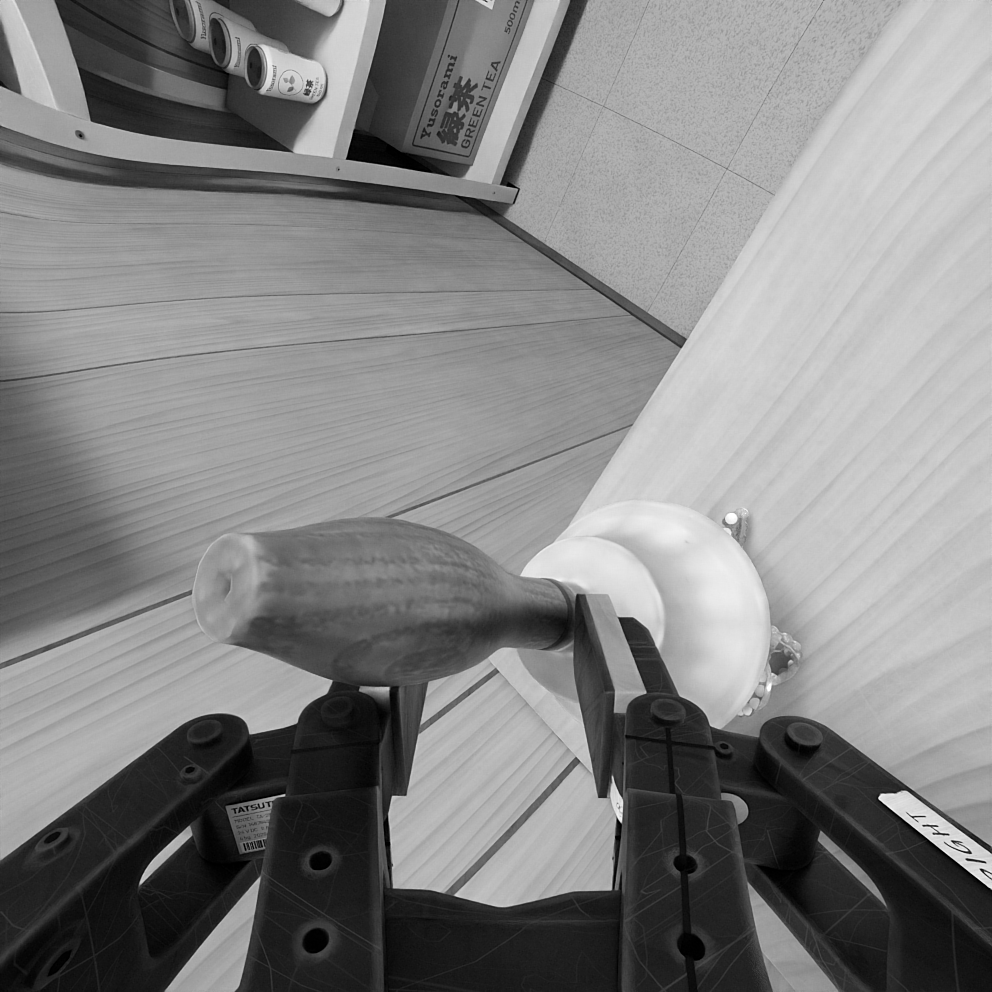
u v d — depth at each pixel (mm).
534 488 580
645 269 1185
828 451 227
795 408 231
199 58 1036
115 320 529
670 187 1106
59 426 410
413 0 994
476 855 304
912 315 195
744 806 79
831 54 887
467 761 342
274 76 838
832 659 247
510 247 1201
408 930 56
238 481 439
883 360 206
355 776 76
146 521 381
